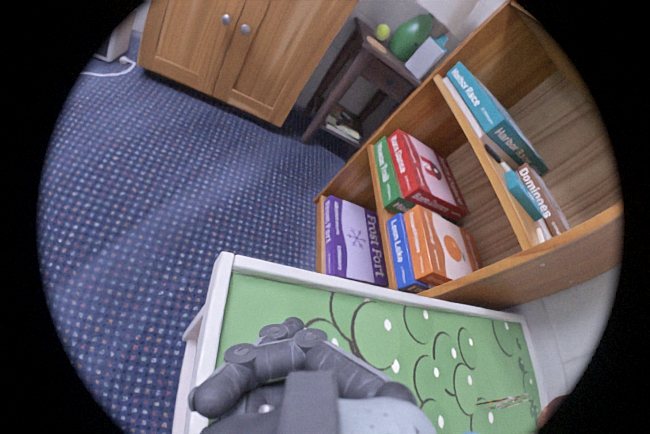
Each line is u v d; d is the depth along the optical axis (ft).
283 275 0.902
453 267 1.935
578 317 1.585
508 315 1.716
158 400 1.750
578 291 1.641
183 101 3.351
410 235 2.054
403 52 3.399
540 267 1.286
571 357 1.527
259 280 0.888
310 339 0.405
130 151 2.590
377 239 3.576
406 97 3.699
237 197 3.103
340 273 2.898
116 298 1.928
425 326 1.242
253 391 0.374
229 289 0.815
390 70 3.351
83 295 1.784
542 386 1.572
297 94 3.490
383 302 1.164
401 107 2.547
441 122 2.671
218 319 0.712
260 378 0.362
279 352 0.380
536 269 1.307
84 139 2.329
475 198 2.602
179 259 2.384
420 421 0.243
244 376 0.341
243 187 3.227
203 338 0.670
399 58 3.501
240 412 0.328
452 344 1.290
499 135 1.677
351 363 0.344
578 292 1.639
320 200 3.625
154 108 3.025
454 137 2.837
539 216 1.459
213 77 3.215
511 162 1.915
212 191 2.949
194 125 3.262
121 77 2.938
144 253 2.225
